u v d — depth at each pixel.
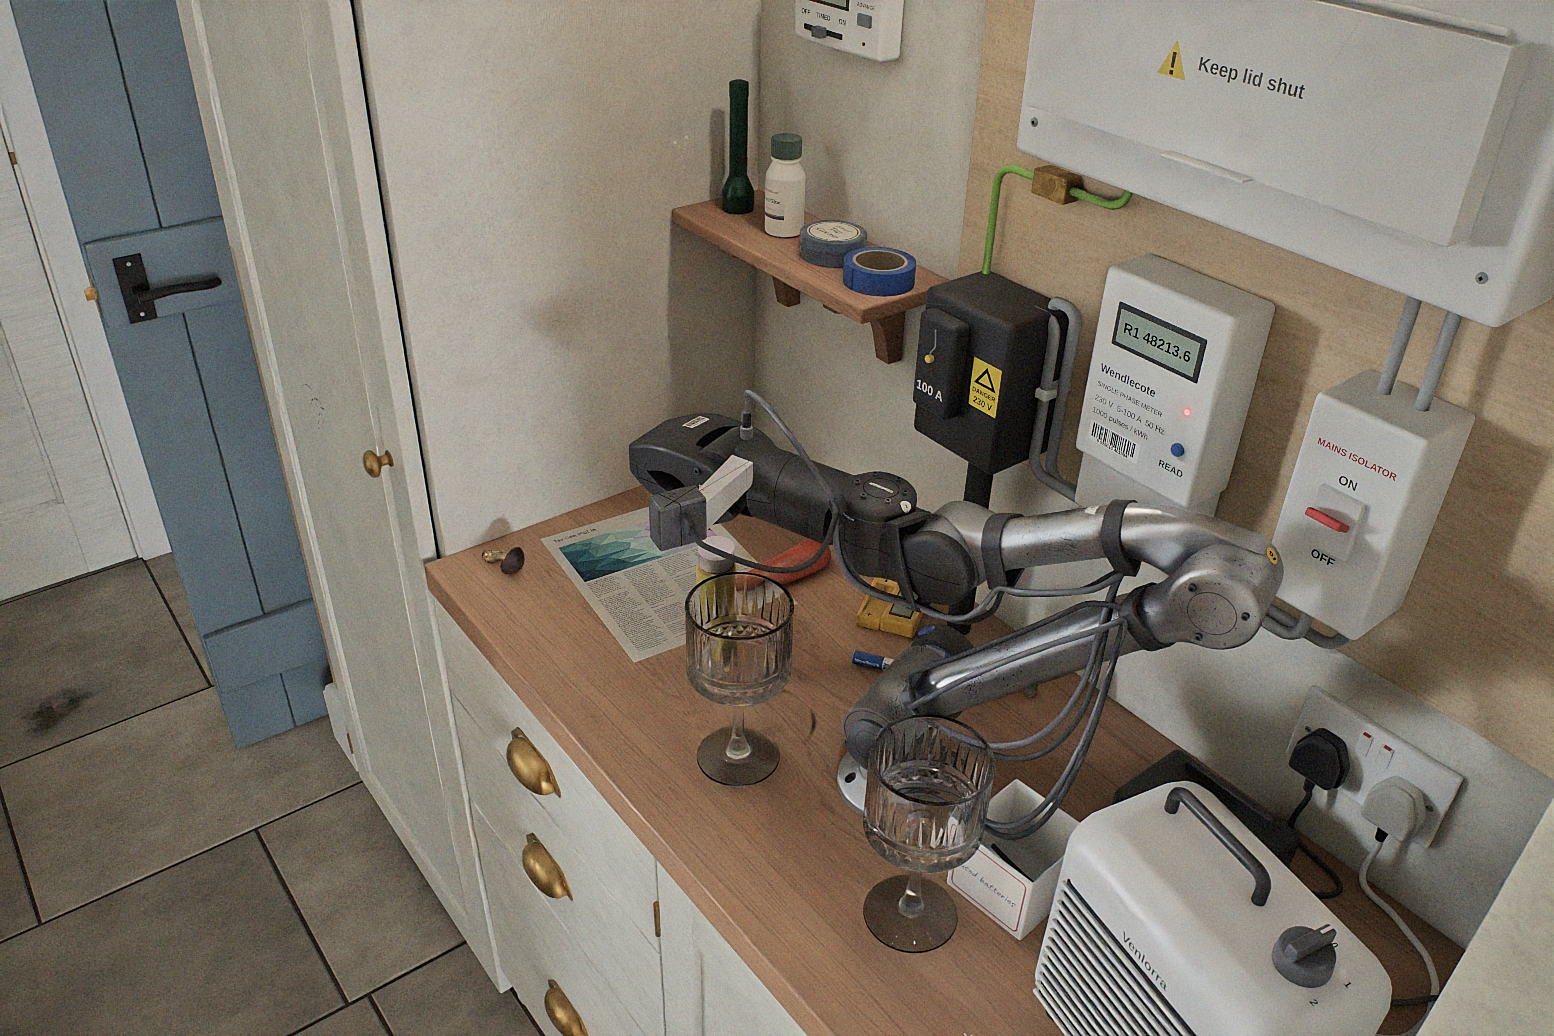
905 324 1.356
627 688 1.274
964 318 1.127
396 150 1.187
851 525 1.000
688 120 1.384
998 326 1.096
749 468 1.033
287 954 2.010
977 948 1.018
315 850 2.197
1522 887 0.450
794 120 1.392
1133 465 1.054
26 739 2.396
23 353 2.535
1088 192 1.069
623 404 1.522
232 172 1.609
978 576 0.971
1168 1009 0.783
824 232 1.297
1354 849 1.092
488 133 1.240
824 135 1.359
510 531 1.504
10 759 2.349
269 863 2.168
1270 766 1.141
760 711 1.252
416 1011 1.933
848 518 1.000
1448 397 0.867
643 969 1.292
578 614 1.374
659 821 1.124
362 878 2.149
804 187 1.335
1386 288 0.878
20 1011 1.893
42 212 2.417
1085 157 0.951
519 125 1.257
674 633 1.350
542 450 1.476
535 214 1.318
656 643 1.335
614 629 1.353
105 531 2.830
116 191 1.775
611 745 1.204
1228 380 0.959
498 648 1.320
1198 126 0.828
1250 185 0.844
